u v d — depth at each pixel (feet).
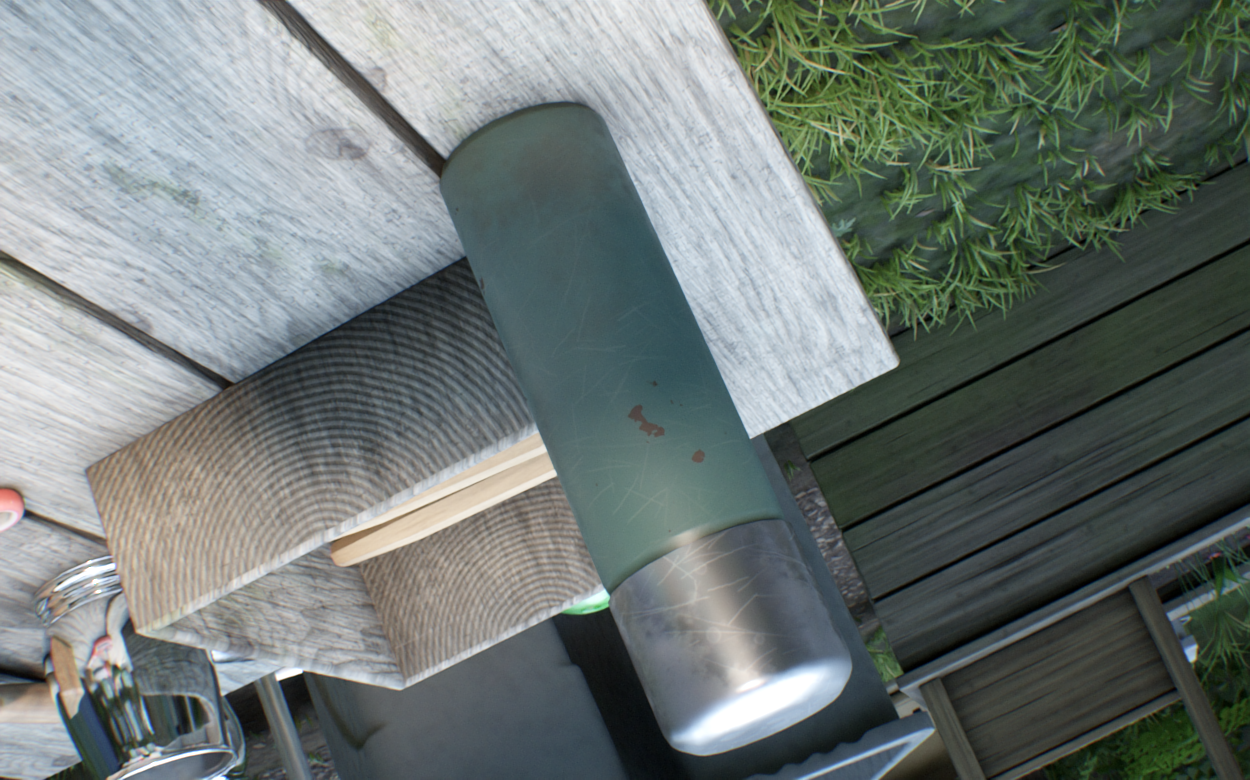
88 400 2.887
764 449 6.797
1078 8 8.828
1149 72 9.820
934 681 11.408
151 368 2.879
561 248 2.555
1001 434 11.599
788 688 2.359
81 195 2.379
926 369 11.817
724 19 7.686
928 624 11.435
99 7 2.057
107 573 3.452
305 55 2.309
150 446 3.065
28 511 3.205
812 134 8.959
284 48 2.277
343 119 2.475
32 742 4.289
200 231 2.581
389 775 6.121
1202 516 11.157
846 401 11.900
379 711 6.191
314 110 2.428
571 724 6.247
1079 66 9.203
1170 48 9.644
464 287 2.953
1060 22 8.891
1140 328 11.528
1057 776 36.813
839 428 11.870
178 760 3.581
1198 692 10.977
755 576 2.397
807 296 3.686
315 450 2.970
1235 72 9.953
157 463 3.054
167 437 3.059
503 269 2.589
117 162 2.347
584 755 6.207
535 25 2.456
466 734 6.166
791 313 3.734
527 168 2.597
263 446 3.000
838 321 3.877
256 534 2.970
